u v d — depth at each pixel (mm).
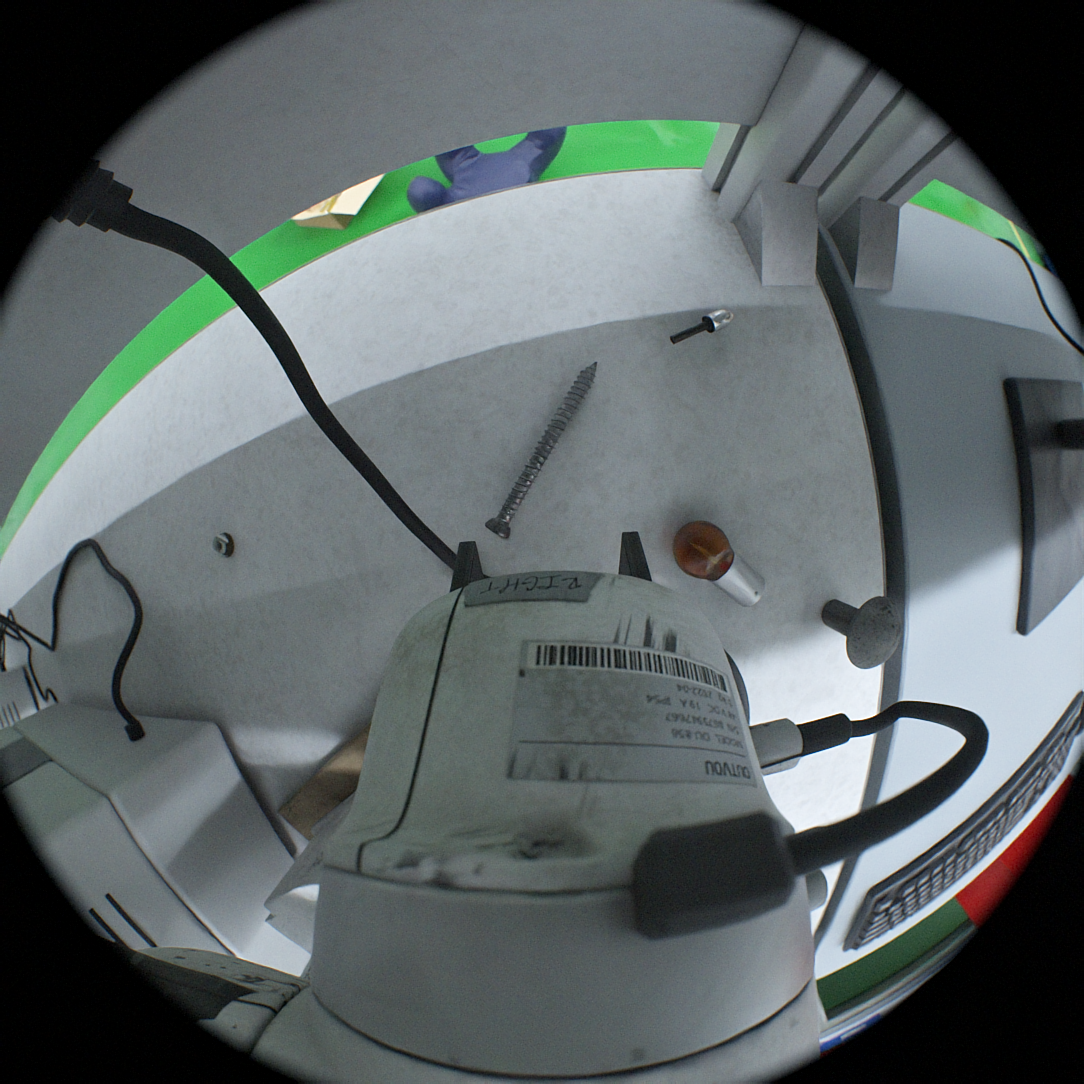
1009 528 143
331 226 959
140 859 88
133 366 1100
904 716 60
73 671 230
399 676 68
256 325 77
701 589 167
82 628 216
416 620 78
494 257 158
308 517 178
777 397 154
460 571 98
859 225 114
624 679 57
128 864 79
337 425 115
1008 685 152
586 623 64
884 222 108
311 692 190
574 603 68
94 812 77
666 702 54
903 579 159
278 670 190
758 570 164
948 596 154
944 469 147
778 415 155
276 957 127
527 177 819
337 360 169
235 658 193
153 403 181
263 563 184
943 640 157
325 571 181
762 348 152
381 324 165
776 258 136
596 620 65
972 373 136
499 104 78
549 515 169
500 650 62
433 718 56
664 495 164
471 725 53
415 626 76
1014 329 121
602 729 50
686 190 144
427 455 170
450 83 64
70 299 63
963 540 149
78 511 201
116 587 202
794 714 170
